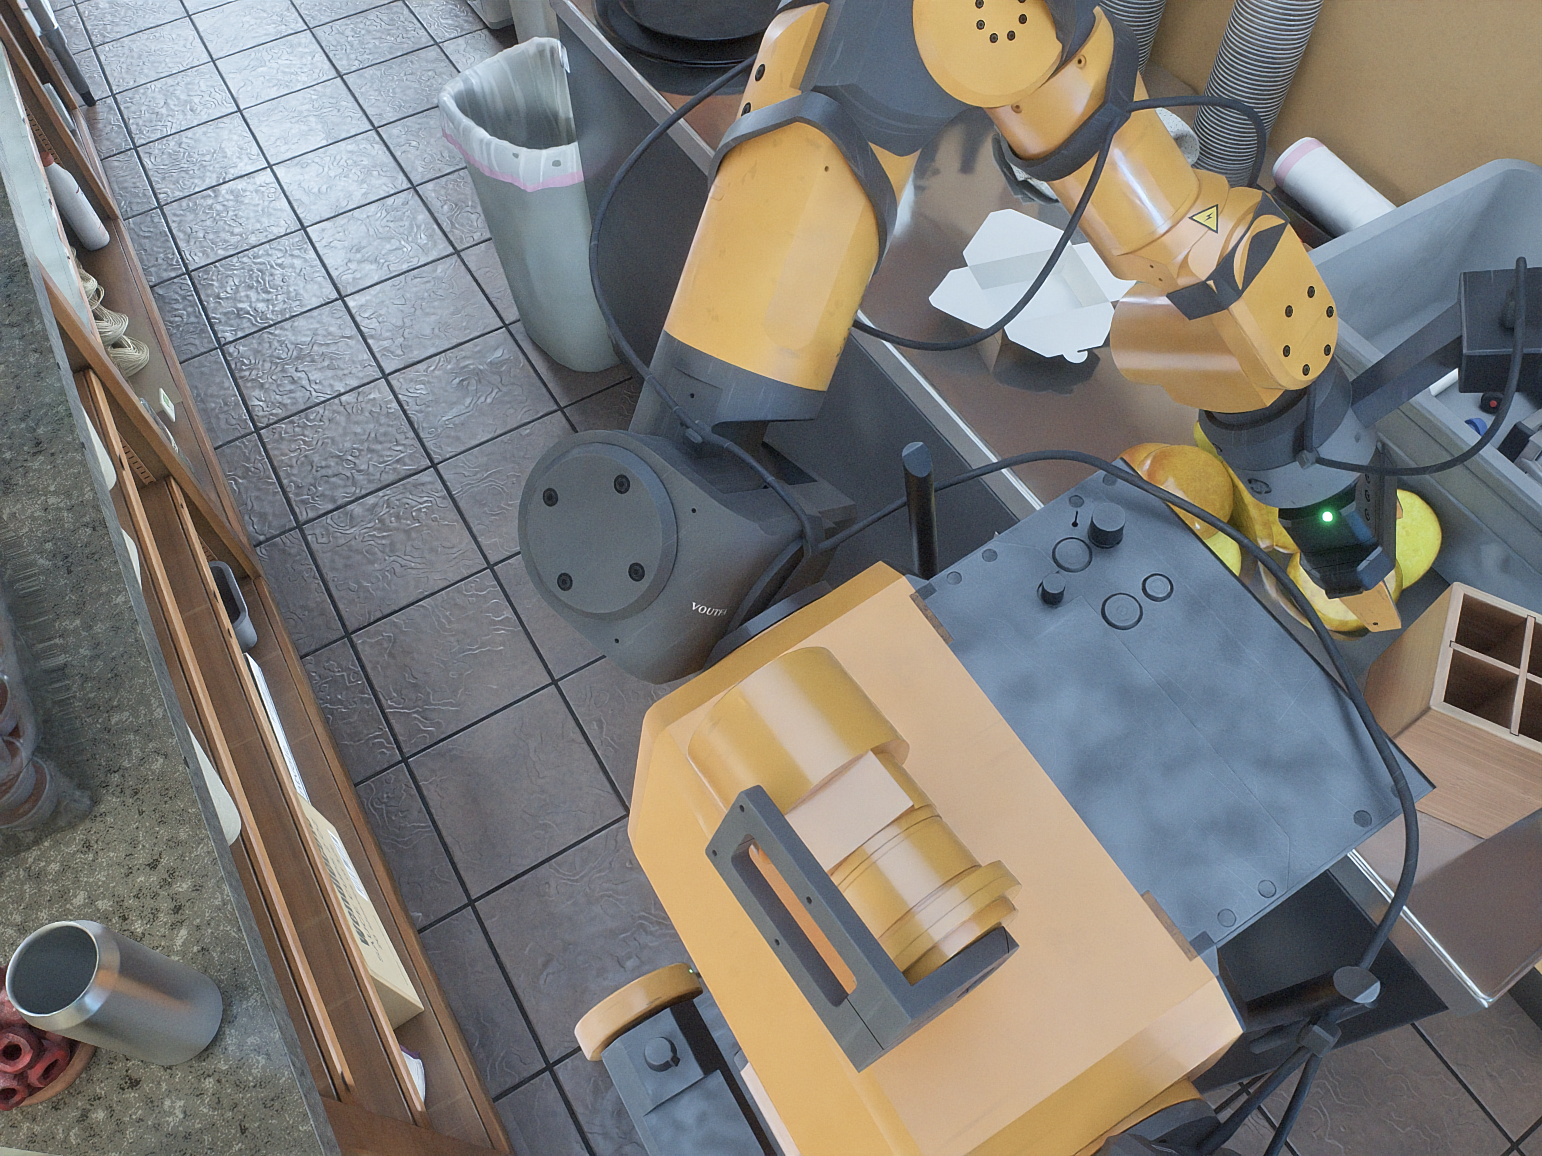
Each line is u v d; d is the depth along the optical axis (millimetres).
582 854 1839
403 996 1462
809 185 480
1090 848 428
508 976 1732
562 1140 1600
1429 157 1215
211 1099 727
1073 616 473
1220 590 469
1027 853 432
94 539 980
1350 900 918
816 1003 329
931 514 509
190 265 2631
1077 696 457
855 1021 317
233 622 1895
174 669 1219
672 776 475
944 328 1207
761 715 357
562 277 2166
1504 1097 1623
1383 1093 1631
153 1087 731
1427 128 1200
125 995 635
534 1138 1602
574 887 1809
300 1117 722
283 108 2979
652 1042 1445
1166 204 548
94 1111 721
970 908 322
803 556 537
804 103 453
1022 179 1330
